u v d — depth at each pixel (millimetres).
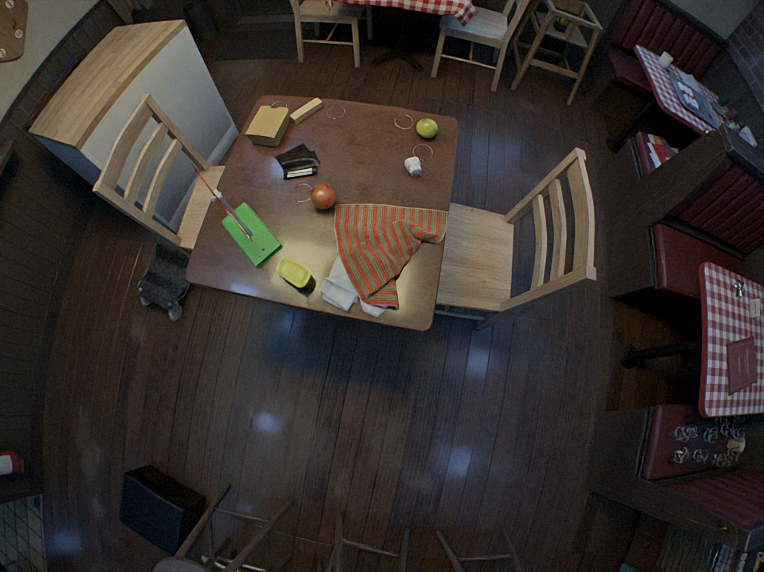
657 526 1119
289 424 1503
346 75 2096
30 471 1160
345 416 1522
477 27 1683
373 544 1340
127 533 1242
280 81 2081
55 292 1549
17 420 1140
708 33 1171
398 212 975
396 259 908
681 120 1228
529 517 1374
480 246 1275
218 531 1317
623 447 1228
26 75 885
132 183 938
